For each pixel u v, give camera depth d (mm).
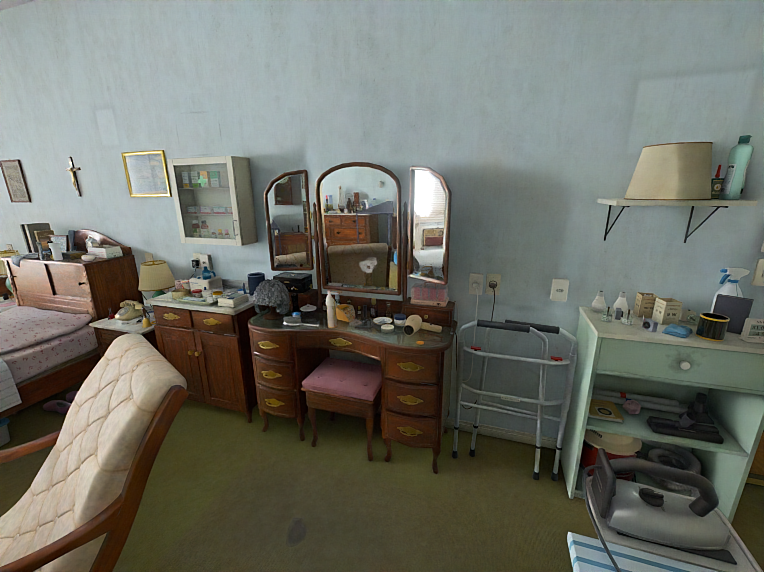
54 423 2319
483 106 1700
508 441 2100
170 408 1081
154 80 2266
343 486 1797
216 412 2412
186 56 2146
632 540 644
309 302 2148
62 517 1068
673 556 616
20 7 2465
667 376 1426
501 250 1848
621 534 652
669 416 1645
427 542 1507
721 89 1411
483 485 1792
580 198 1670
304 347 1931
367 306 2163
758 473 1844
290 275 2203
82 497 1024
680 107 1466
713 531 621
